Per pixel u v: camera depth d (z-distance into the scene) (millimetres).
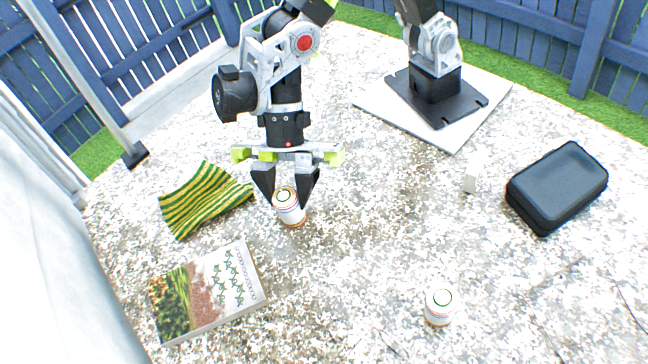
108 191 703
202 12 2593
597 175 450
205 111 799
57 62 2019
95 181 735
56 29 1806
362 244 517
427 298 393
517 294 422
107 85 2340
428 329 422
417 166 584
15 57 1794
